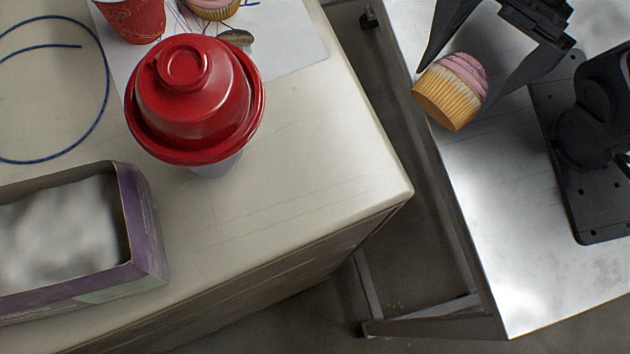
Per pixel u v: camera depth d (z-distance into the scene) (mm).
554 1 448
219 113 362
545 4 447
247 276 542
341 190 527
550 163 559
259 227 511
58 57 563
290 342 1320
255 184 525
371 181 532
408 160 1498
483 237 529
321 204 521
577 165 540
